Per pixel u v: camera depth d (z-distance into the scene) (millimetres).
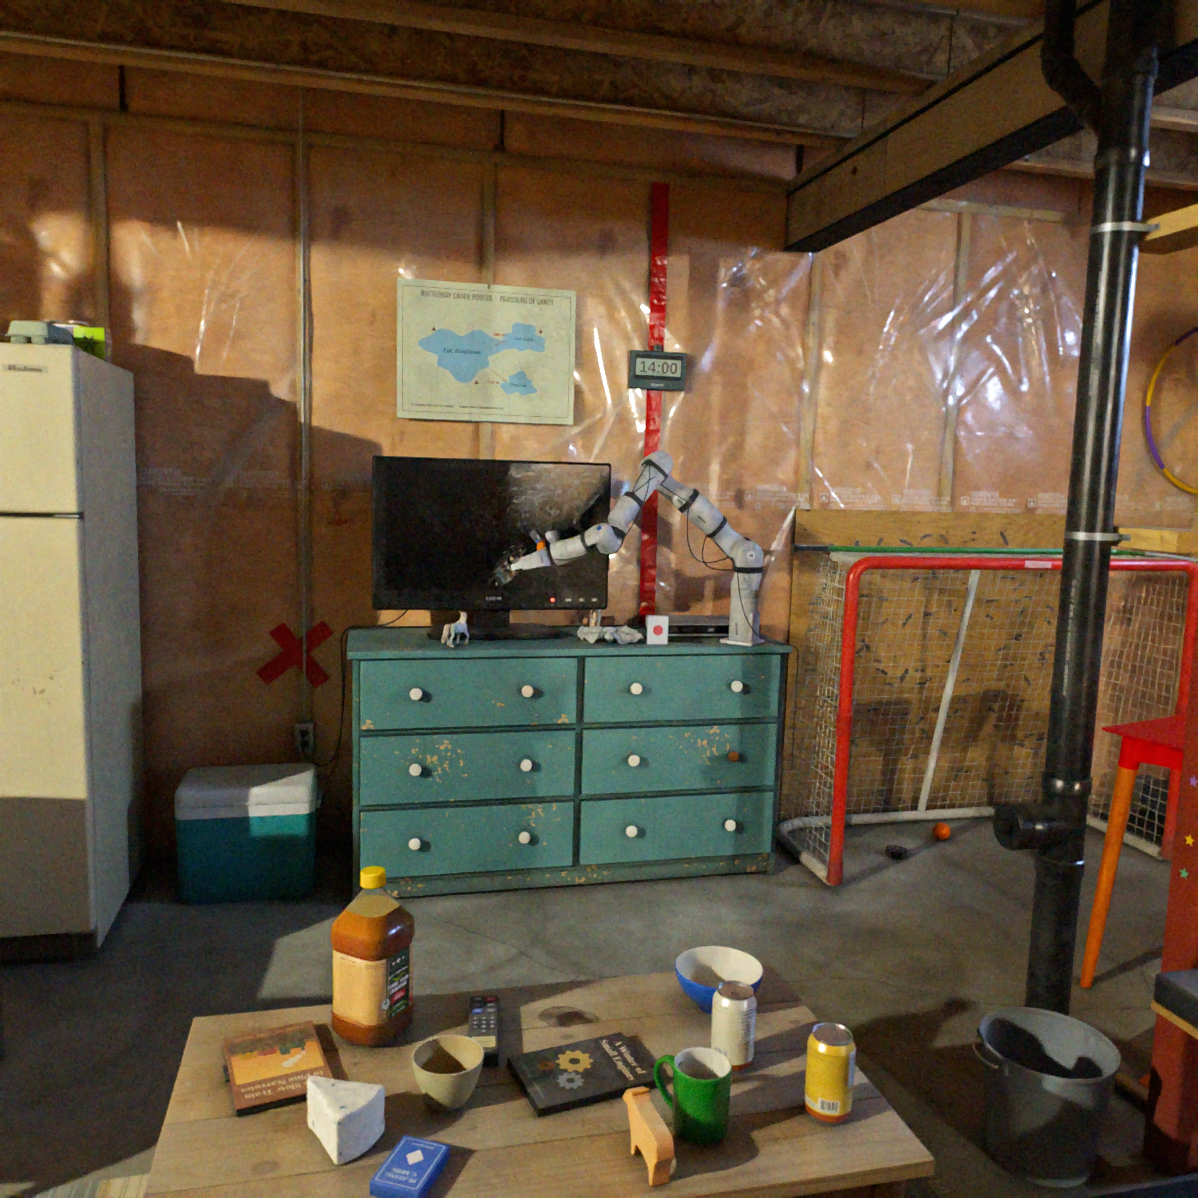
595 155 3500
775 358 3716
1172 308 4092
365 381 3389
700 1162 1310
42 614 2523
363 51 2859
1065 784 2071
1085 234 3970
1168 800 3628
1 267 3078
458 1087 1375
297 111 3249
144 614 3309
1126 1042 2460
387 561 3238
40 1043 2321
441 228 3384
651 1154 1258
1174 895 1965
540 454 3564
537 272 3471
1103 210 1952
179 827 3036
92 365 2642
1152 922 3149
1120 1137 2098
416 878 3135
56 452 2485
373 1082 1460
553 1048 1535
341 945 1530
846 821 3938
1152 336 4099
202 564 3339
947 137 2676
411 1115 1388
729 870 3405
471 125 3382
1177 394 4168
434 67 2909
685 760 3284
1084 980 2724
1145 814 4187
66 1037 2348
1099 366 1975
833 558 3393
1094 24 2146
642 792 3281
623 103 3051
